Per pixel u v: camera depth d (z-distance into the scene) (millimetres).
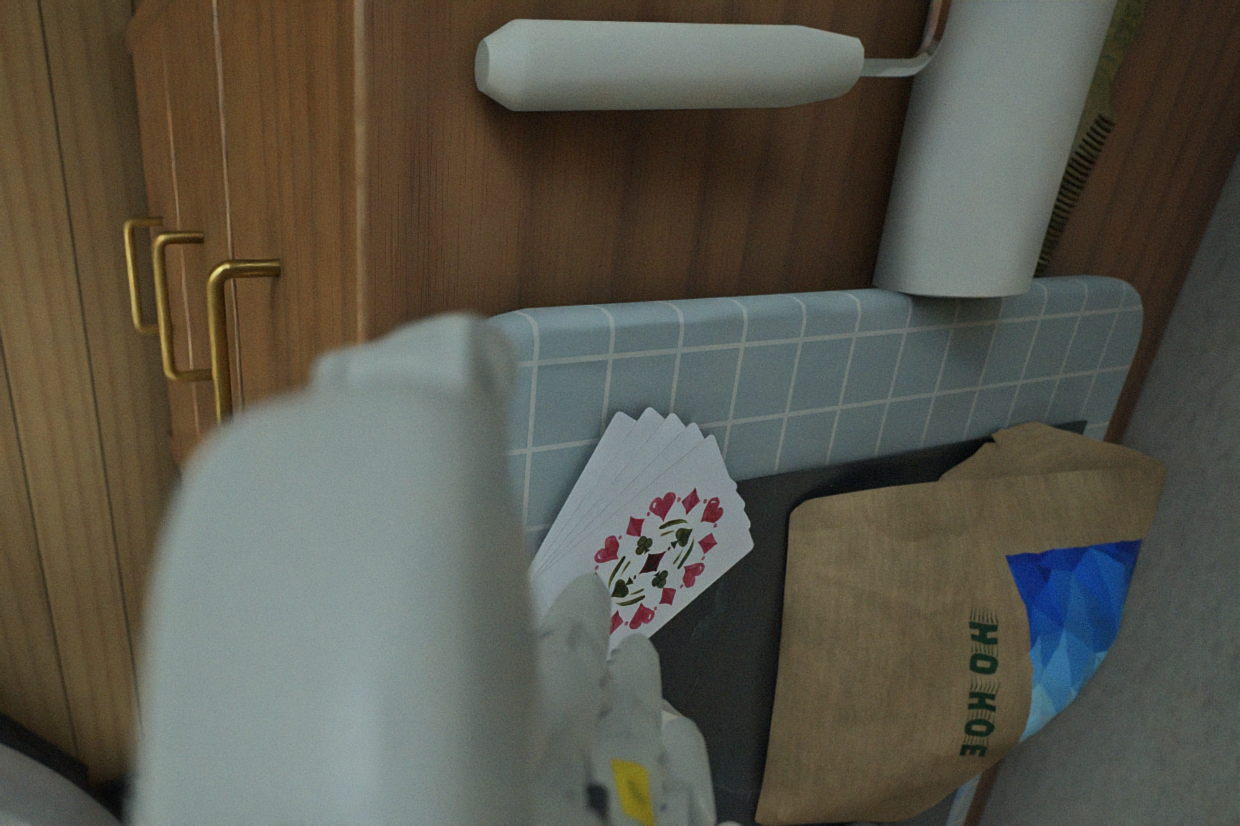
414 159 253
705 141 295
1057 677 345
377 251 259
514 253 279
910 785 377
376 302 265
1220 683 473
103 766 1131
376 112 243
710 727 366
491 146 262
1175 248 443
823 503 334
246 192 433
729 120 296
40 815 779
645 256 302
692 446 297
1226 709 473
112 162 873
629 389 281
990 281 309
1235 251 442
